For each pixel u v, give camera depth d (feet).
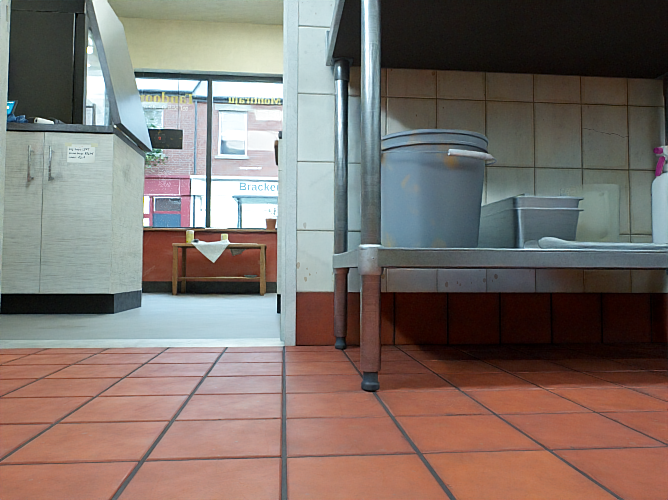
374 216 3.197
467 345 5.145
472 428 2.417
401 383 3.381
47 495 1.675
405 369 3.864
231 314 8.626
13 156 8.371
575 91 5.429
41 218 8.377
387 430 2.380
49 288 8.334
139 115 10.098
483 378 3.556
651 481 1.816
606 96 5.459
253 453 2.071
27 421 2.491
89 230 8.430
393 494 1.698
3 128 5.307
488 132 5.322
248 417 2.582
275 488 1.740
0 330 6.195
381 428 2.410
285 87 5.399
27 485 1.752
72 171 8.445
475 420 2.549
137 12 16.849
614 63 5.036
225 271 17.125
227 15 17.017
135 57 17.155
